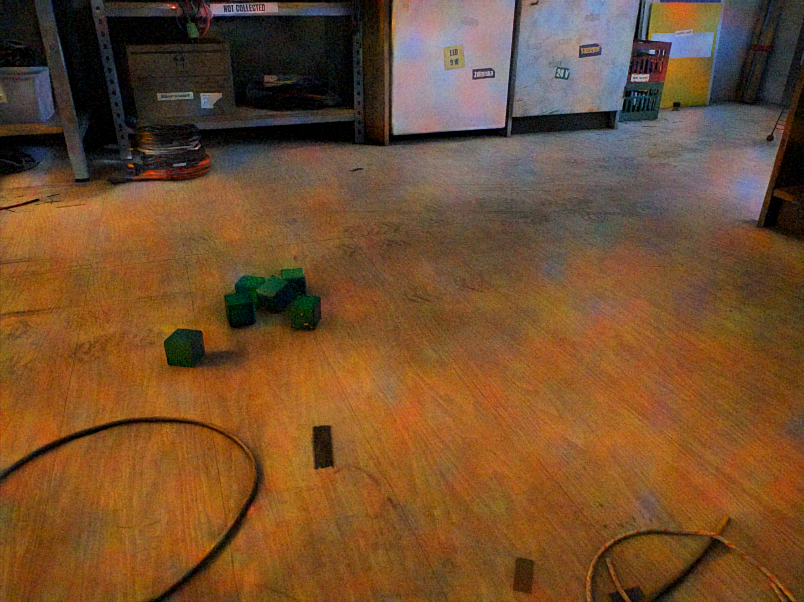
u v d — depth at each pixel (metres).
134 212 1.661
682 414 0.879
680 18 3.091
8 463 0.778
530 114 2.532
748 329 1.104
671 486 0.750
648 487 0.748
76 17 2.272
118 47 2.358
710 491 0.743
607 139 2.539
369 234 1.523
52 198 1.767
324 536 0.677
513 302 1.193
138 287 1.242
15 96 1.869
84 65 2.287
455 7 2.255
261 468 0.773
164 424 0.850
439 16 2.249
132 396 0.908
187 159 1.922
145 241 1.469
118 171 2.035
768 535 0.683
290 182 1.933
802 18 3.198
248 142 2.440
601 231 1.554
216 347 1.035
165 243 1.459
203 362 0.993
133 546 0.663
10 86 1.853
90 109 2.291
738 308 1.177
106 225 1.567
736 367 0.991
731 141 2.521
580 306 1.180
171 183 1.913
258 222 1.596
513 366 0.989
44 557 0.650
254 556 0.653
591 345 1.049
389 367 0.983
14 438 0.821
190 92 2.191
